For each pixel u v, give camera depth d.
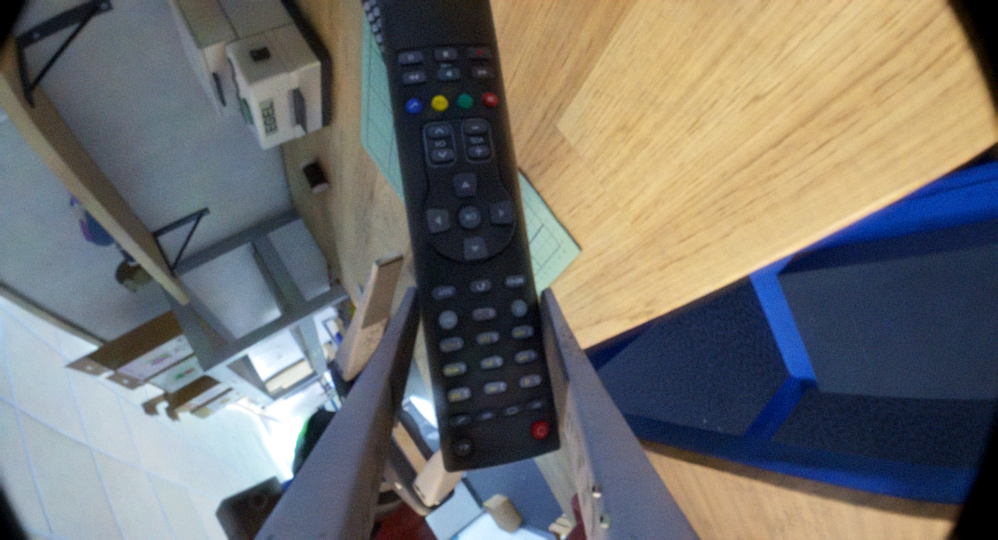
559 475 0.734
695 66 0.198
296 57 0.515
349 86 0.531
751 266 0.224
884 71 0.140
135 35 0.600
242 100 0.531
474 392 0.174
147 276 0.942
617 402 2.140
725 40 0.182
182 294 1.019
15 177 0.637
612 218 0.288
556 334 0.155
